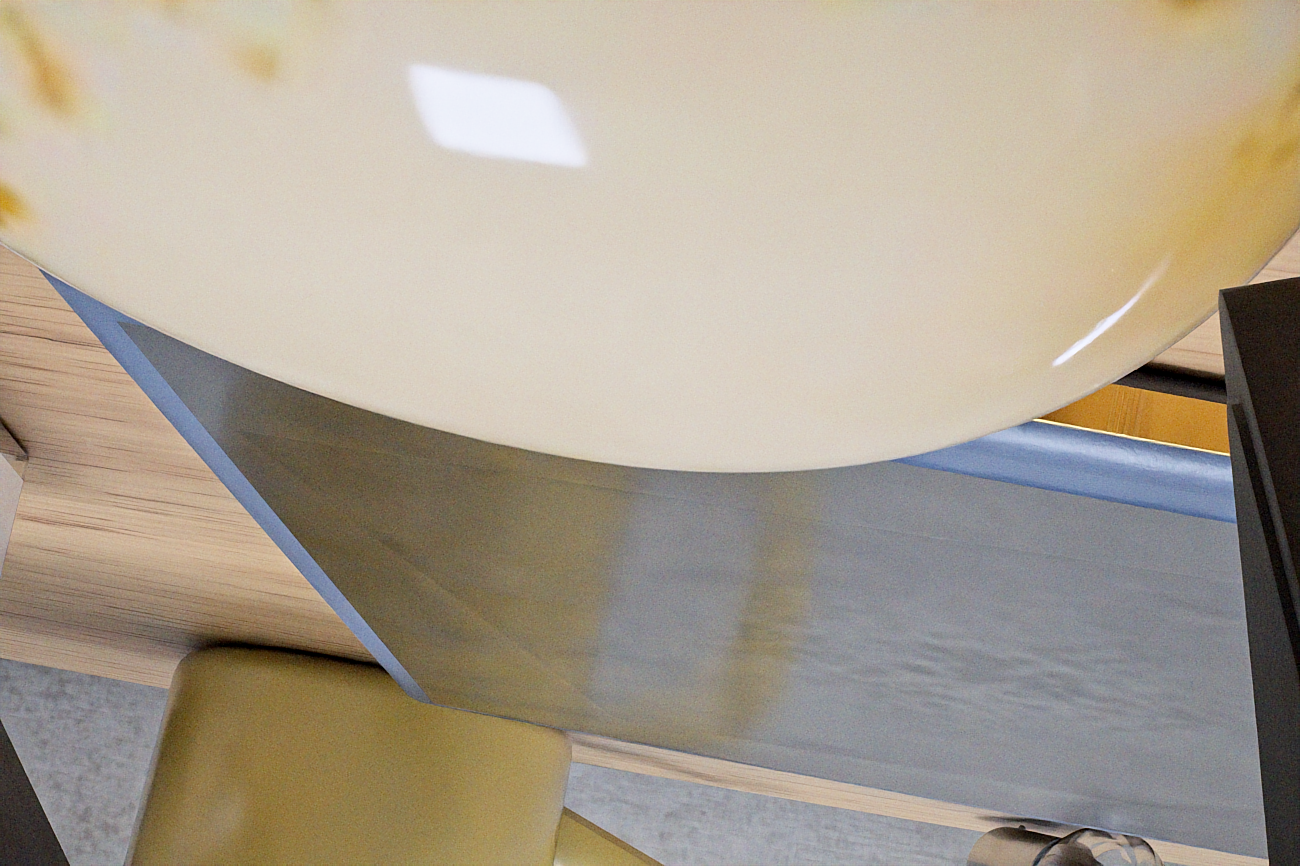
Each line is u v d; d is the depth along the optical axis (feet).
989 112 0.308
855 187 0.310
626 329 0.325
